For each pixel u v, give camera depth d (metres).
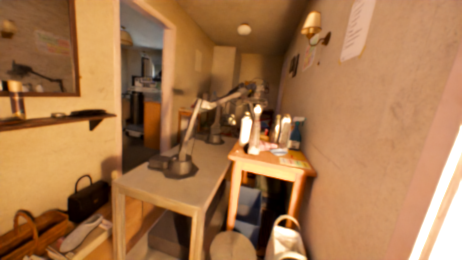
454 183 0.283
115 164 1.672
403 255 0.343
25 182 1.028
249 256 0.865
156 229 0.987
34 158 1.053
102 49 1.372
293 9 2.163
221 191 1.467
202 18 2.713
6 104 0.905
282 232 0.923
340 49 0.844
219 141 1.492
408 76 0.411
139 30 3.645
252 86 0.927
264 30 2.940
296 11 2.204
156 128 2.789
